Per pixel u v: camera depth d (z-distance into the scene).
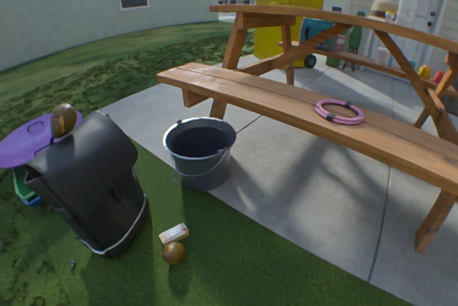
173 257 0.603
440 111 0.812
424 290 0.508
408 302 0.494
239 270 0.639
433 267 0.567
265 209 0.846
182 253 0.630
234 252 0.693
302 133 1.313
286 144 1.214
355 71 2.719
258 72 1.235
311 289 0.576
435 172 0.391
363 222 0.772
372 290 0.547
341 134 0.519
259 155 1.130
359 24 0.628
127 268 0.616
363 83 2.275
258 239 0.736
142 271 0.614
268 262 0.662
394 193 0.890
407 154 0.447
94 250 0.569
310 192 0.918
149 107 1.601
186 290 0.576
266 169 1.042
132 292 0.551
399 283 0.548
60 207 0.421
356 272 0.606
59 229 0.699
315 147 1.195
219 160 0.829
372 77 2.553
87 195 0.453
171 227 0.767
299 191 0.924
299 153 1.148
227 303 0.549
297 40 2.333
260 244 0.719
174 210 0.833
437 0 1.730
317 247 0.699
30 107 1.759
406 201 0.844
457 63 0.705
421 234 0.645
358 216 0.799
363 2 2.261
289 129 1.348
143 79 2.151
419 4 1.900
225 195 0.906
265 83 0.797
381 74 2.728
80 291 0.522
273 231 0.766
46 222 0.715
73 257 0.615
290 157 1.119
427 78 1.155
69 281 0.541
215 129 0.996
